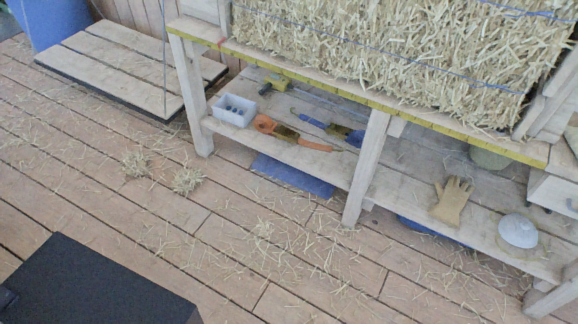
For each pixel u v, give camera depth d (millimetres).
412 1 899
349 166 1528
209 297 1408
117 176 1777
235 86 1855
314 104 1795
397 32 956
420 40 961
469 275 1506
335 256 1536
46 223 1597
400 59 1017
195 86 1548
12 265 1465
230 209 1673
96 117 2044
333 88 1137
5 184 1726
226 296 1414
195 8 1339
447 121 1039
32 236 1554
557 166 941
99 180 1758
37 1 2095
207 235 1582
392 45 995
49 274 1077
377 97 1100
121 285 1062
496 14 829
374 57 1054
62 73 1984
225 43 1268
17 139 1916
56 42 2301
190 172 1724
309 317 1371
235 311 1377
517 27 822
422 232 1626
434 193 1450
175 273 1466
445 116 1053
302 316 1373
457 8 867
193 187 1738
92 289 1052
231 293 1421
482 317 1403
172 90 1895
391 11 931
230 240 1570
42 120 2008
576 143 958
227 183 1771
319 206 1700
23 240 1541
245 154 1897
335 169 1515
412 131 1679
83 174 1801
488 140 994
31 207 1647
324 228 1624
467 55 921
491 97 956
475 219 1376
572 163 948
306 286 1448
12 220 1602
